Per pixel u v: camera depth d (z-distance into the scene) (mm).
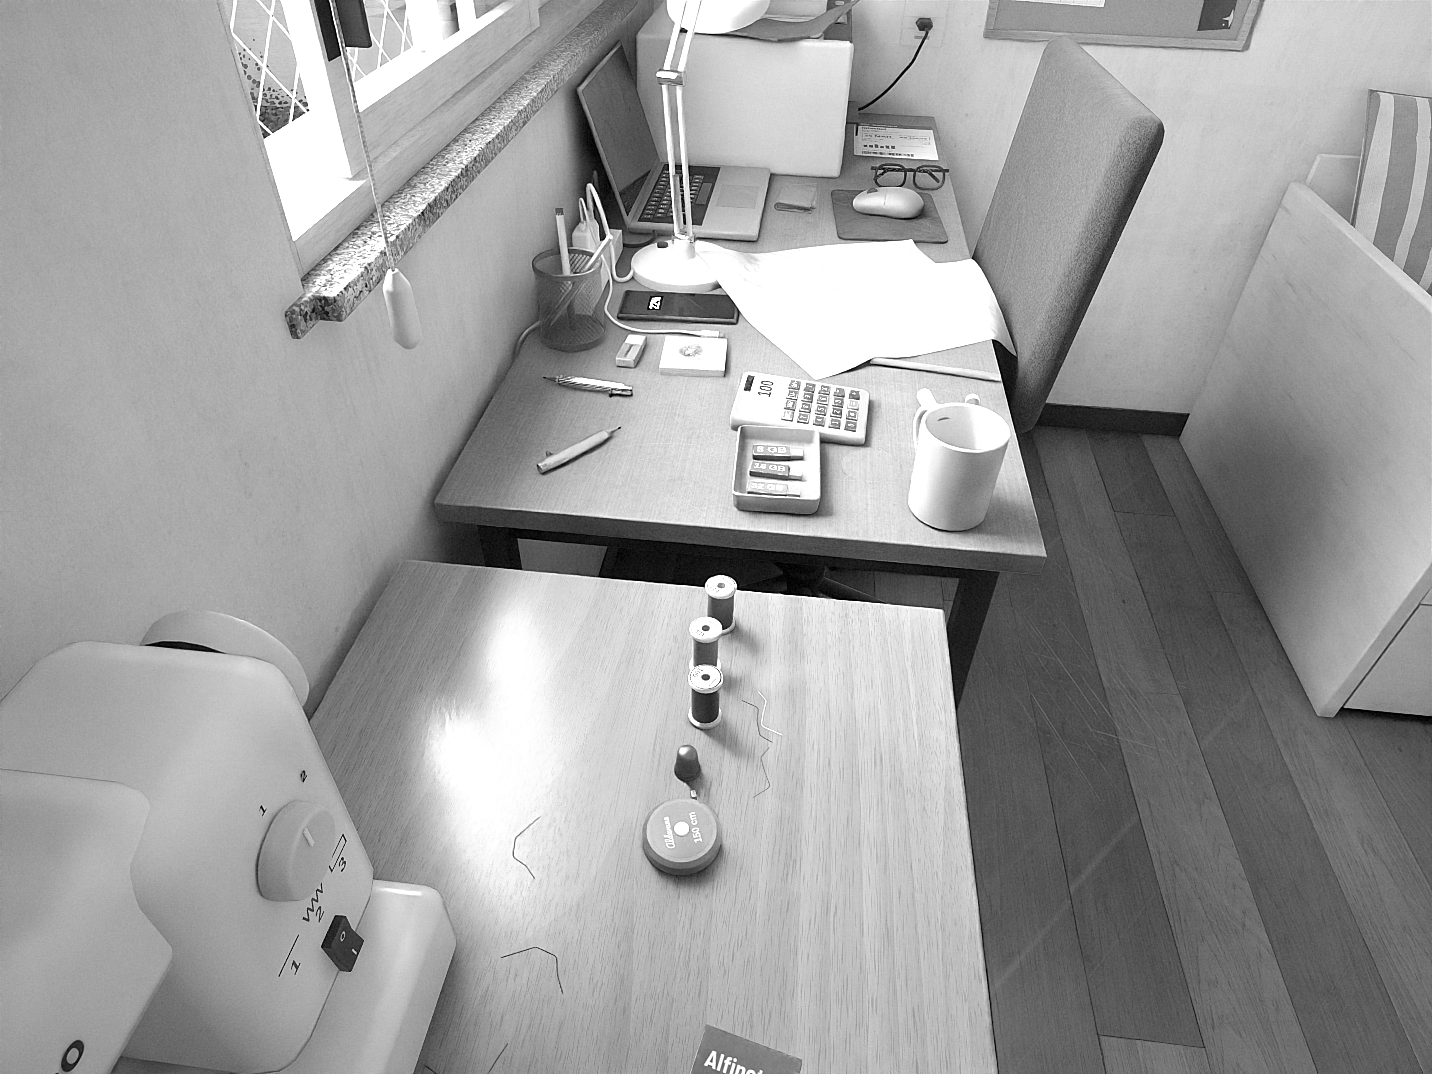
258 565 609
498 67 1022
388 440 790
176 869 311
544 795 615
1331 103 1799
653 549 898
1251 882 1380
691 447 937
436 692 681
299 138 814
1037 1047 1193
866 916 555
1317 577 1665
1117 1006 1236
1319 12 1704
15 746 330
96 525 462
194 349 525
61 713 342
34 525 424
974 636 922
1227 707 1642
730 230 1344
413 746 644
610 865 577
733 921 551
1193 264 2037
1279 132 1844
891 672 707
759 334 1129
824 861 582
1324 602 1637
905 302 1205
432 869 572
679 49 1464
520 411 982
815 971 529
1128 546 1983
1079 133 1099
